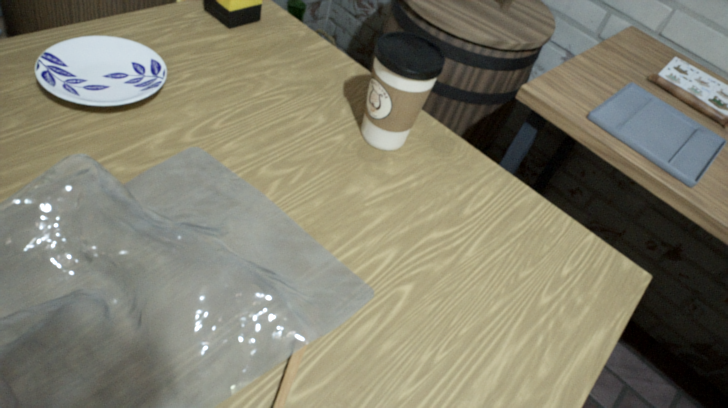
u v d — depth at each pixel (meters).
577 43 1.361
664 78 1.026
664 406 1.421
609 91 0.971
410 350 0.527
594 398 1.383
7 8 0.902
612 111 0.914
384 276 0.583
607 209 1.500
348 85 0.823
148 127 0.648
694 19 1.165
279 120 0.722
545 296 0.624
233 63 0.785
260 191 0.623
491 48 1.098
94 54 0.693
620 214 1.479
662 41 1.227
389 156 0.729
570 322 0.606
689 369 1.532
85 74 0.672
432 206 0.681
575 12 1.334
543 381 0.542
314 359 0.495
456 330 0.558
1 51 0.675
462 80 1.147
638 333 1.578
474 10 1.142
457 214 0.683
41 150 0.582
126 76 0.689
